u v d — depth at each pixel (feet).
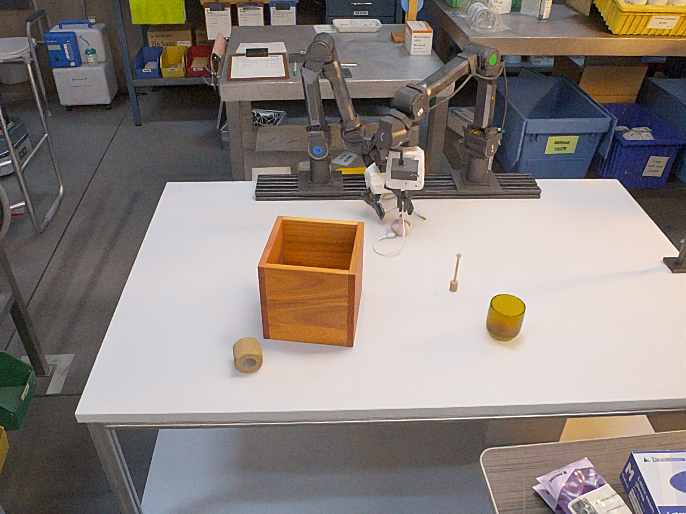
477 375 4.084
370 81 7.188
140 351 4.223
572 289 4.868
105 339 4.315
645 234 5.560
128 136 12.807
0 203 8.635
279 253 4.440
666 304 4.724
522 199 6.055
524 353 4.261
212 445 5.514
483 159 5.891
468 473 5.306
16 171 8.841
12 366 6.803
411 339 4.367
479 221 5.699
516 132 7.985
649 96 9.172
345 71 7.359
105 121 13.463
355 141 5.609
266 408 3.827
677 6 6.933
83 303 8.286
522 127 7.772
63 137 12.751
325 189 5.916
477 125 5.730
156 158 11.958
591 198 6.097
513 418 4.008
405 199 5.285
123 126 13.239
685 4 6.965
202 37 13.643
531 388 3.991
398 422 3.976
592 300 4.755
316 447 5.517
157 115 13.761
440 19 8.194
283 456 5.430
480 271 5.052
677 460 3.186
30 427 6.537
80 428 6.547
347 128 5.597
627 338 4.397
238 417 3.830
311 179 5.985
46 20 14.072
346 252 4.558
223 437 5.590
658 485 3.060
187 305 4.640
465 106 14.452
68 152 12.156
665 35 7.322
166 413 3.783
